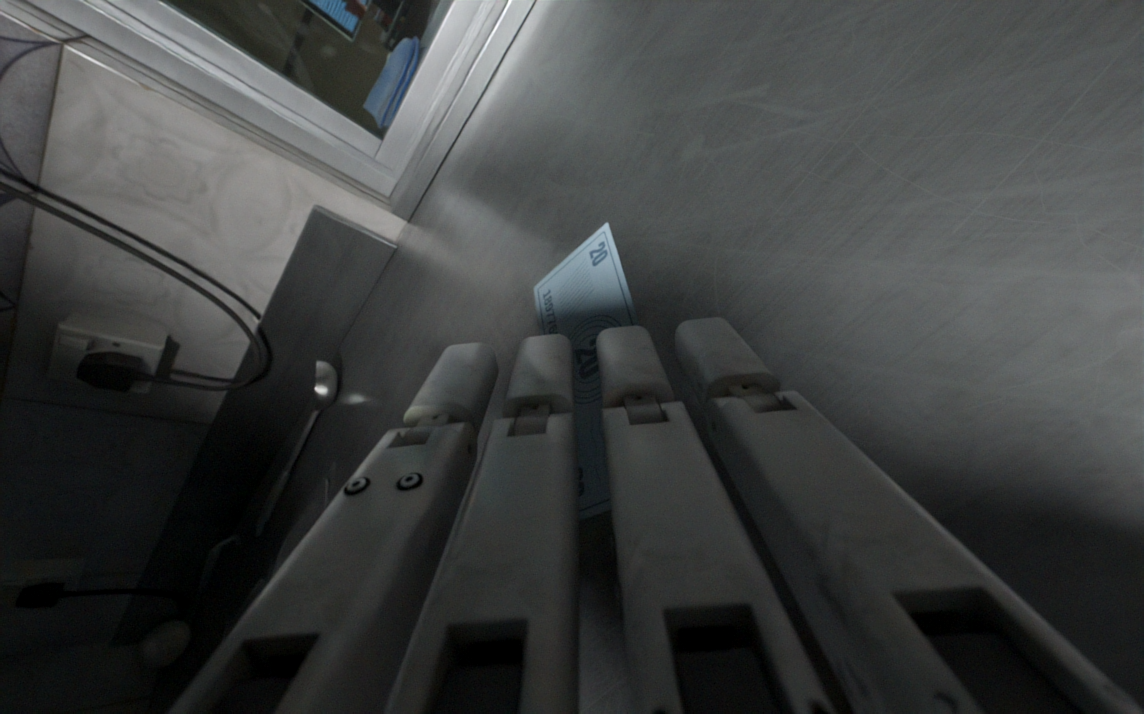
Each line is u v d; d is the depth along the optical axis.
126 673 0.869
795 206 0.151
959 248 0.113
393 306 0.468
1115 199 0.095
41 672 0.804
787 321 0.141
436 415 0.079
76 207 0.407
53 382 0.505
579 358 0.212
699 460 0.054
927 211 0.121
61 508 0.625
